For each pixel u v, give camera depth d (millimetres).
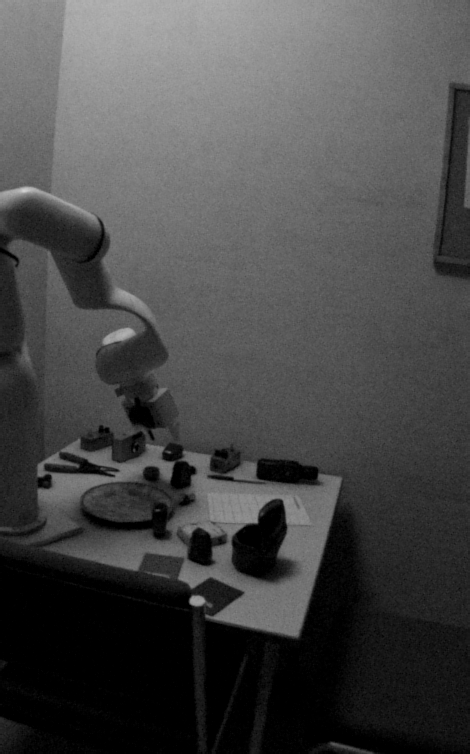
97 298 1102
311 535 1223
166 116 1495
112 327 1655
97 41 1496
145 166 1537
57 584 871
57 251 985
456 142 1322
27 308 1605
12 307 1014
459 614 1569
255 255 1514
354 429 1541
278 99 1416
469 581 1543
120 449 1508
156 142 1516
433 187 1369
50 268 1667
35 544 1076
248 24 1392
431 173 1363
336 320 1496
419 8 1282
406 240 1412
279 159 1448
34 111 1470
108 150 1553
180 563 1073
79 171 1586
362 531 1592
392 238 1419
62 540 1116
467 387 1445
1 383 1020
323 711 1075
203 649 842
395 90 1342
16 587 898
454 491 1506
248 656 1297
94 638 898
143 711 1041
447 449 1489
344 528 1603
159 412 1287
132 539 1148
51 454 1793
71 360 1709
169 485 1409
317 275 1485
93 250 1013
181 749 969
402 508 1550
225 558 1110
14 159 1431
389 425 1515
